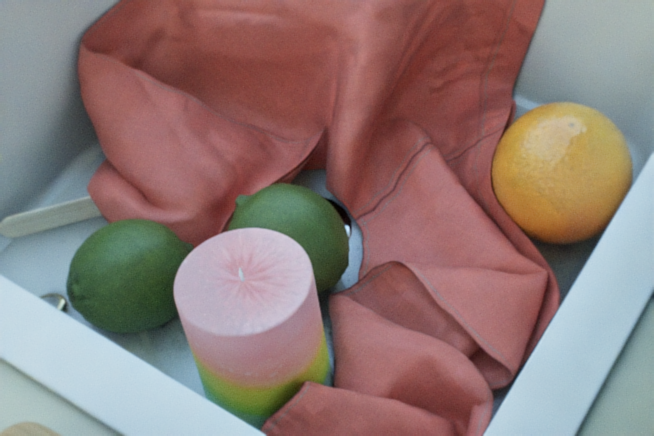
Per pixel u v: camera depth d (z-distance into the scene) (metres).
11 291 0.426
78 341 0.412
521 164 0.589
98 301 0.559
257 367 0.498
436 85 0.700
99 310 0.561
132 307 0.561
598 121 0.590
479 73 0.708
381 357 0.548
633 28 0.635
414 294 0.598
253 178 0.662
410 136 0.663
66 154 0.668
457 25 0.681
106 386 0.400
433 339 0.558
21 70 0.607
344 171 0.633
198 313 0.491
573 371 0.405
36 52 0.612
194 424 0.391
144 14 0.674
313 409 0.509
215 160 0.647
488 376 0.577
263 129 0.684
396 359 0.546
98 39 0.650
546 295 0.598
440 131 0.693
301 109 0.681
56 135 0.653
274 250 0.512
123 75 0.648
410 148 0.658
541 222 0.595
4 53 0.591
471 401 0.548
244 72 0.678
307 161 0.649
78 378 0.402
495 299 0.577
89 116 0.649
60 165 0.667
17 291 0.426
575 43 0.664
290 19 0.642
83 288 0.560
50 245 0.641
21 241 0.642
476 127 0.675
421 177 0.647
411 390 0.554
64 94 0.646
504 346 0.569
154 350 0.597
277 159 0.675
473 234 0.614
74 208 0.639
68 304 0.610
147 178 0.630
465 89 0.708
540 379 0.403
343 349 0.557
